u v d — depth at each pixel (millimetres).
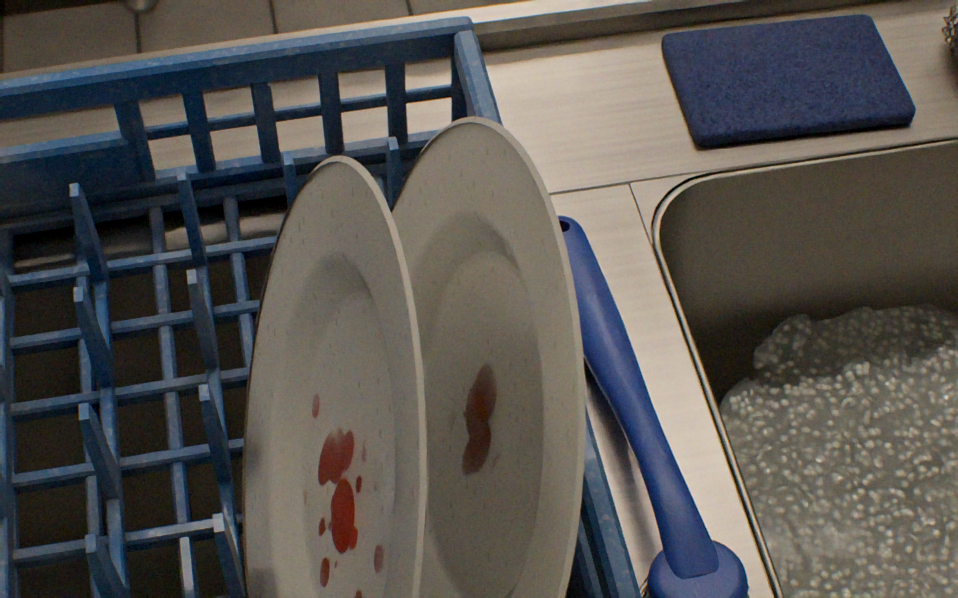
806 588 778
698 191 787
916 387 866
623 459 675
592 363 682
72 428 842
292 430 595
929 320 899
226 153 792
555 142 798
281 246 592
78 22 2120
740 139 796
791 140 800
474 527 544
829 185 807
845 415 848
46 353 785
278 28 2111
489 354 539
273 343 601
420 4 2144
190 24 2117
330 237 532
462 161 540
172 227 759
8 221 744
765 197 804
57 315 763
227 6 2141
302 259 566
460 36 703
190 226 691
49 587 937
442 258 574
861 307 895
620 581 528
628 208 769
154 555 952
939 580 787
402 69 724
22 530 915
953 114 814
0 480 628
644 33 852
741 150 795
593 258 729
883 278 888
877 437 841
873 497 818
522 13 835
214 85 704
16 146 720
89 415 593
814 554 791
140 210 753
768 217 819
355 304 538
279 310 594
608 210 768
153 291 764
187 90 703
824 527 802
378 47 706
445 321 583
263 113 729
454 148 548
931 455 828
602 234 758
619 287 737
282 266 591
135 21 2121
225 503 632
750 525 658
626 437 650
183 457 660
